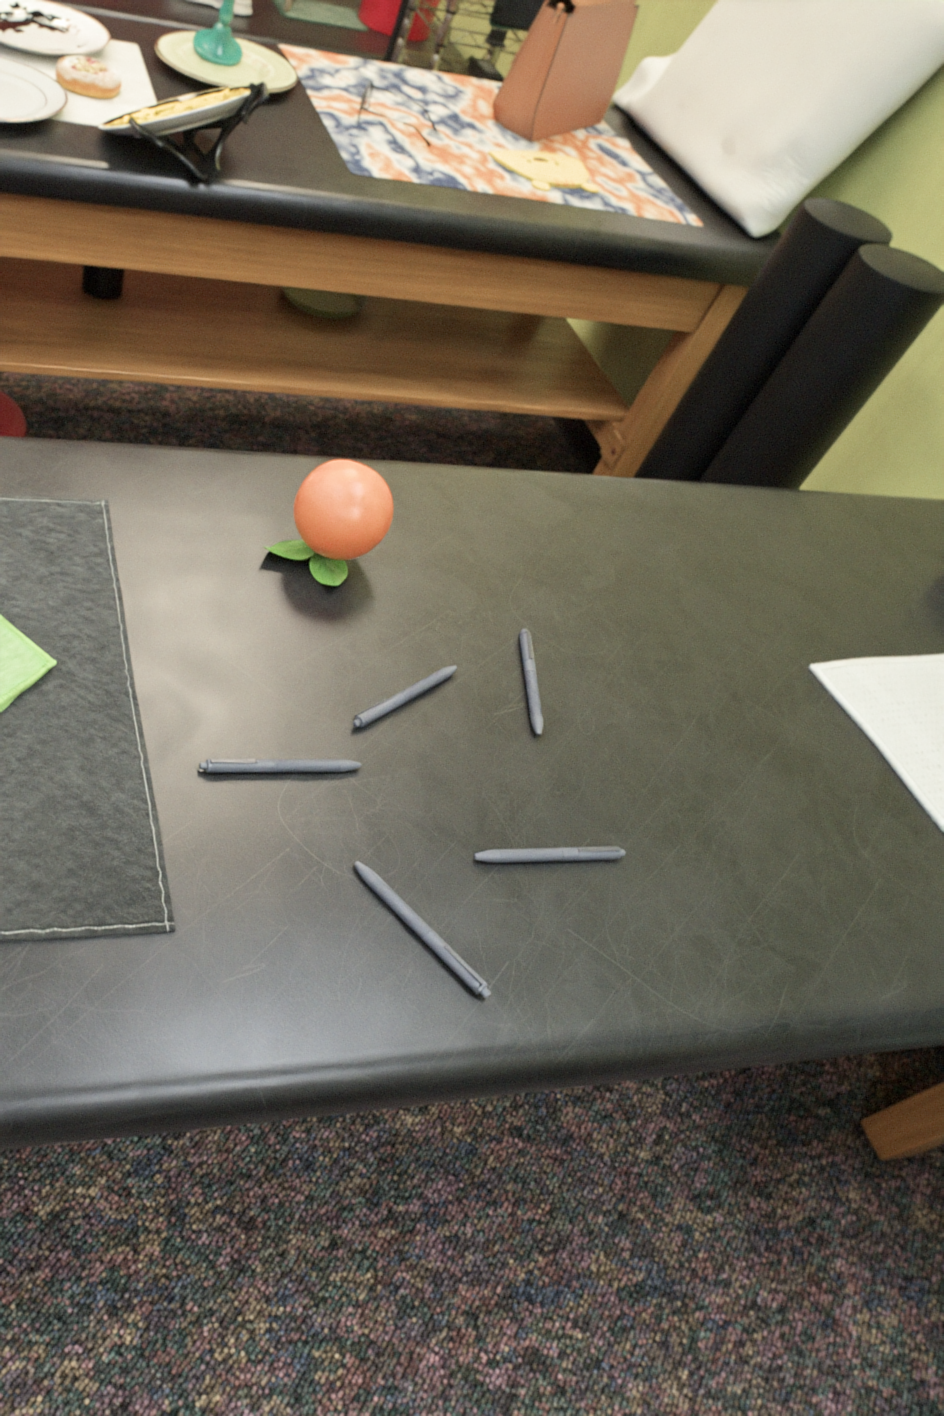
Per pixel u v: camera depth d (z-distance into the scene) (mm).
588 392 2288
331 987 733
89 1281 1259
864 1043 820
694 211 1924
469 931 786
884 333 1505
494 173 1842
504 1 2516
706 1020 780
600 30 1946
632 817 895
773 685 1053
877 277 1471
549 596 1073
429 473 1181
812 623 1137
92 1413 1172
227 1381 1219
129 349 2026
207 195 1600
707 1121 1562
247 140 1715
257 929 751
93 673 874
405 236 1705
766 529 1246
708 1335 1360
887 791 983
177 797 813
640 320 1962
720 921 840
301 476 1126
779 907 862
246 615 963
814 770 981
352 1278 1320
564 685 988
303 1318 1279
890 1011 821
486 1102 1512
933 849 944
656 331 2424
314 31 3082
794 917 859
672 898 846
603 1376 1303
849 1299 1428
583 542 1149
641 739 961
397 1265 1341
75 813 780
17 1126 645
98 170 1551
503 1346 1303
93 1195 1324
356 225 1676
